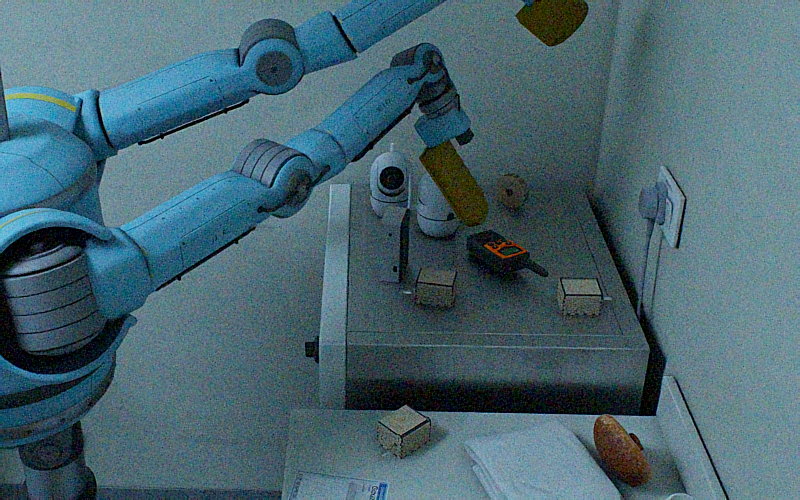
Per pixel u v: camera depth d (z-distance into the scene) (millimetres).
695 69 1504
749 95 1293
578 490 1395
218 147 2145
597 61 2014
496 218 1990
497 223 1972
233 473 2579
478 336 1639
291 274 2287
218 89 1578
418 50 1653
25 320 1186
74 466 1616
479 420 1608
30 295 1176
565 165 2125
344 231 1952
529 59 2019
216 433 2519
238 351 2396
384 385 1662
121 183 2197
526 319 1680
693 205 1505
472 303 1725
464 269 1823
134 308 1283
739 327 1318
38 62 2073
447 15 1984
